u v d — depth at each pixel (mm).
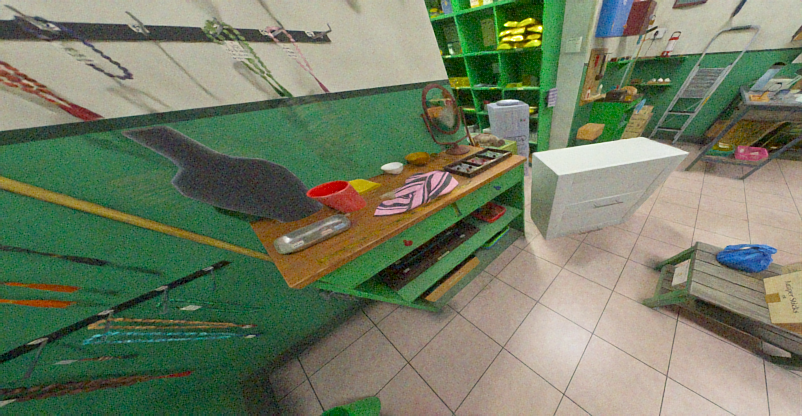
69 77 305
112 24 307
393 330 987
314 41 464
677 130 2572
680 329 920
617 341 896
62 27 258
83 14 291
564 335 927
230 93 419
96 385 453
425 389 799
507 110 1578
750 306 661
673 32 2070
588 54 1448
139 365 537
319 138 566
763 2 1685
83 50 303
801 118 1443
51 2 275
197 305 561
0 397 406
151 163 394
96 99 327
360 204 556
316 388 821
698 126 2570
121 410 539
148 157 388
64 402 473
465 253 916
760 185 1822
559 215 1139
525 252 1341
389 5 529
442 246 953
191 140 381
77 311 420
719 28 1902
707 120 2477
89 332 446
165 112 377
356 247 444
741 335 888
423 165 792
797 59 1796
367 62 556
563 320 980
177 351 582
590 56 1473
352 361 891
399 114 693
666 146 1006
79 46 300
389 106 656
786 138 2233
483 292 1124
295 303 777
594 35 1371
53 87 301
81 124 329
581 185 940
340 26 484
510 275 1203
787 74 1903
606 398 749
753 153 1849
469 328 975
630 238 1389
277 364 864
